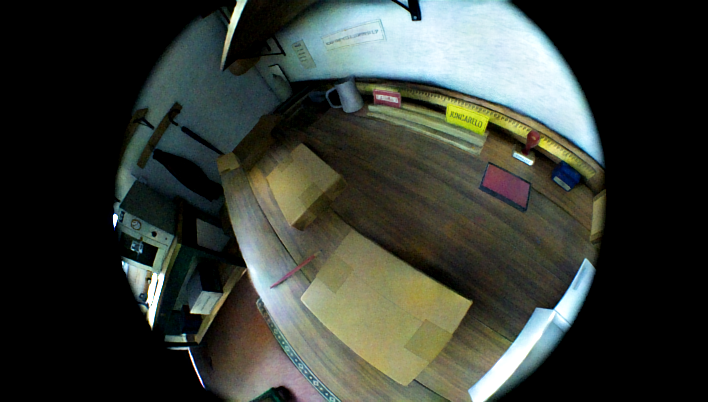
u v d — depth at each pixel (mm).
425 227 276
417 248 264
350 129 475
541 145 224
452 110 308
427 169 329
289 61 684
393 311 182
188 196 1035
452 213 270
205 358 959
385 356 152
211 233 1367
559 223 171
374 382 166
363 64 468
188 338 1176
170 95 558
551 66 109
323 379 185
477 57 226
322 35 424
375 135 427
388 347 158
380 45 361
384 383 161
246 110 1149
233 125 1128
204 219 1182
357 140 440
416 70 372
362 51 416
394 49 349
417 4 190
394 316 178
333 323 194
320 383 733
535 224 197
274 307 285
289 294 291
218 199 1313
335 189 348
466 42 213
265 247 369
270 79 1035
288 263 328
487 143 307
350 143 443
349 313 196
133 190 448
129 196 395
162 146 678
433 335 149
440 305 167
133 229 392
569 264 130
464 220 257
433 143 355
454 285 214
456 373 137
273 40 565
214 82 798
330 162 431
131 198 410
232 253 1420
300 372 806
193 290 1030
